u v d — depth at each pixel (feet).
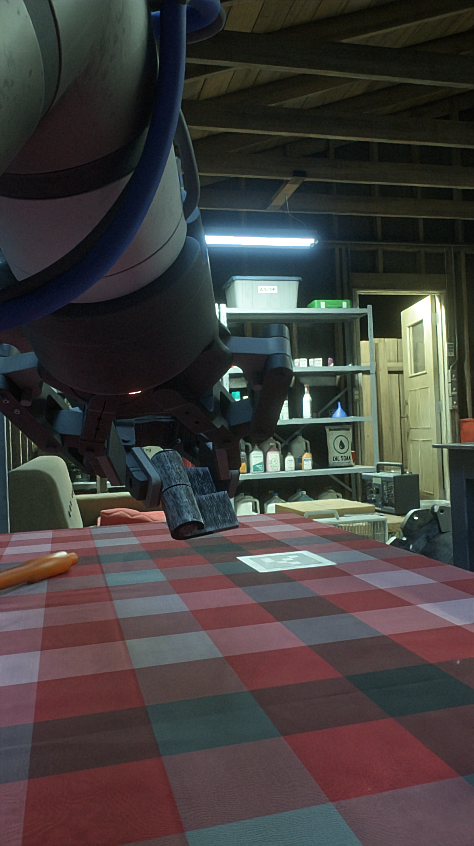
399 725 1.116
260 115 11.469
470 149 19.650
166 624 1.759
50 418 1.064
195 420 0.971
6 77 0.381
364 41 13.554
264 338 0.924
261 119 11.472
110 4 0.480
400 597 1.934
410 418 21.638
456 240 19.378
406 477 9.712
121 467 1.181
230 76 12.894
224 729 1.128
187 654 1.515
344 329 18.319
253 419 1.004
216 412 1.004
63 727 1.161
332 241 18.164
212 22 0.630
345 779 0.953
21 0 0.381
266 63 9.401
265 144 17.595
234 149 15.704
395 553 2.590
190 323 0.761
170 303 0.708
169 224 0.672
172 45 0.546
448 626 1.642
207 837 0.830
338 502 10.407
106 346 0.717
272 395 0.951
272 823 0.854
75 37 0.446
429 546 4.982
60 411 1.074
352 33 12.125
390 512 9.812
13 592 2.199
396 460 22.845
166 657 1.501
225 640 1.605
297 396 17.908
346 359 18.142
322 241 18.098
